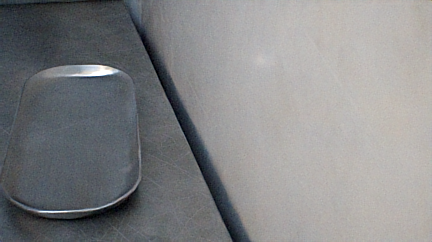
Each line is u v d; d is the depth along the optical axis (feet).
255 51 1.242
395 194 0.790
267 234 1.278
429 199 0.720
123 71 1.821
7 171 1.388
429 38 0.691
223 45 1.449
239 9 1.313
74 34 2.144
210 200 1.394
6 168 1.389
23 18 2.240
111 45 2.084
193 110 1.796
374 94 0.816
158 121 1.676
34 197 1.355
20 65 1.915
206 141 1.686
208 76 1.603
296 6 1.029
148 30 2.376
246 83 1.315
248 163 1.353
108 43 2.096
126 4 2.530
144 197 1.388
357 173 0.881
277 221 1.213
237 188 1.450
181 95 1.930
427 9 0.690
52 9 2.333
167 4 2.001
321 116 0.977
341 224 0.946
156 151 1.550
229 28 1.392
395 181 0.787
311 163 1.031
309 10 0.983
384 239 0.827
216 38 1.499
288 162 1.129
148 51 2.420
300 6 1.014
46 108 1.687
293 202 1.124
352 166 0.894
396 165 0.781
